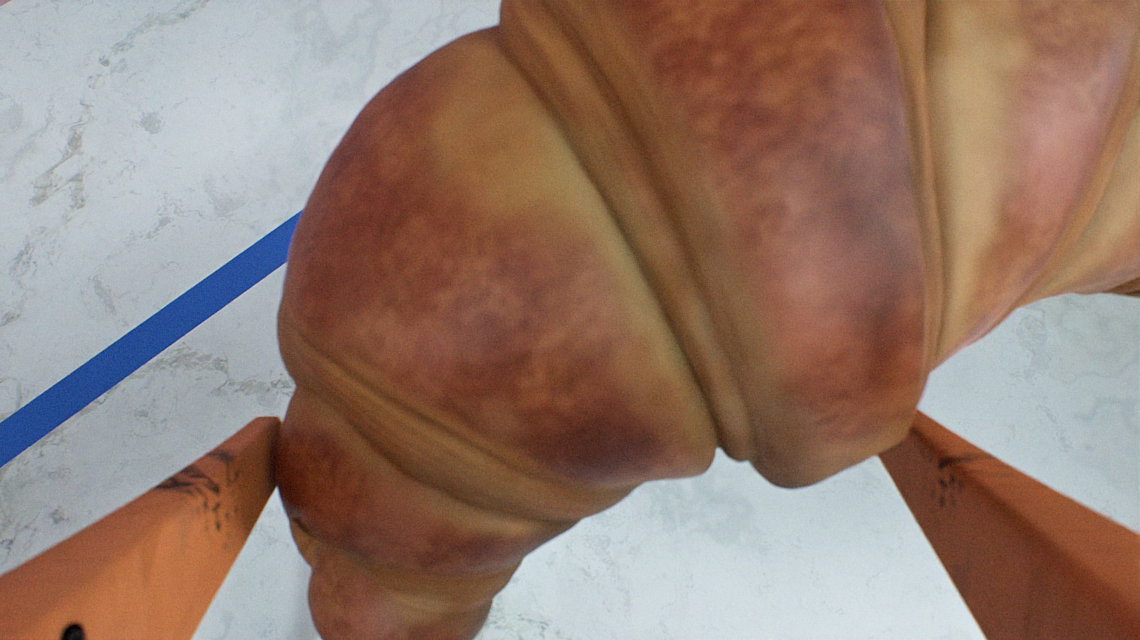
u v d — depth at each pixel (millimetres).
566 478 109
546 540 122
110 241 424
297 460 120
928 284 92
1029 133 100
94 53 469
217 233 424
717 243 89
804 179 86
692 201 89
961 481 103
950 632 343
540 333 98
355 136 112
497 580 126
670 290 96
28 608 80
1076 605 79
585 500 113
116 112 453
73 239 426
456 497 114
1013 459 368
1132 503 359
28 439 387
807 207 87
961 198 99
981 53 99
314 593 131
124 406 392
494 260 97
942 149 99
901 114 87
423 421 105
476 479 108
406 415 105
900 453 124
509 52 106
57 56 469
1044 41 101
